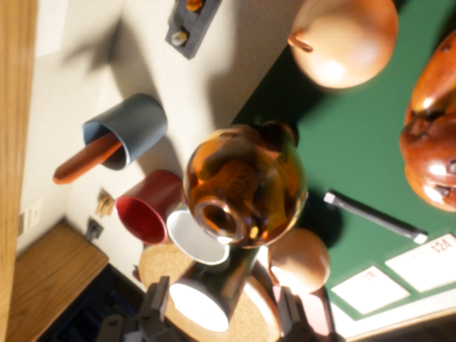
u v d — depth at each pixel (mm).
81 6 346
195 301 436
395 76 314
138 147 429
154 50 421
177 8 362
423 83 272
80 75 431
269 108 389
